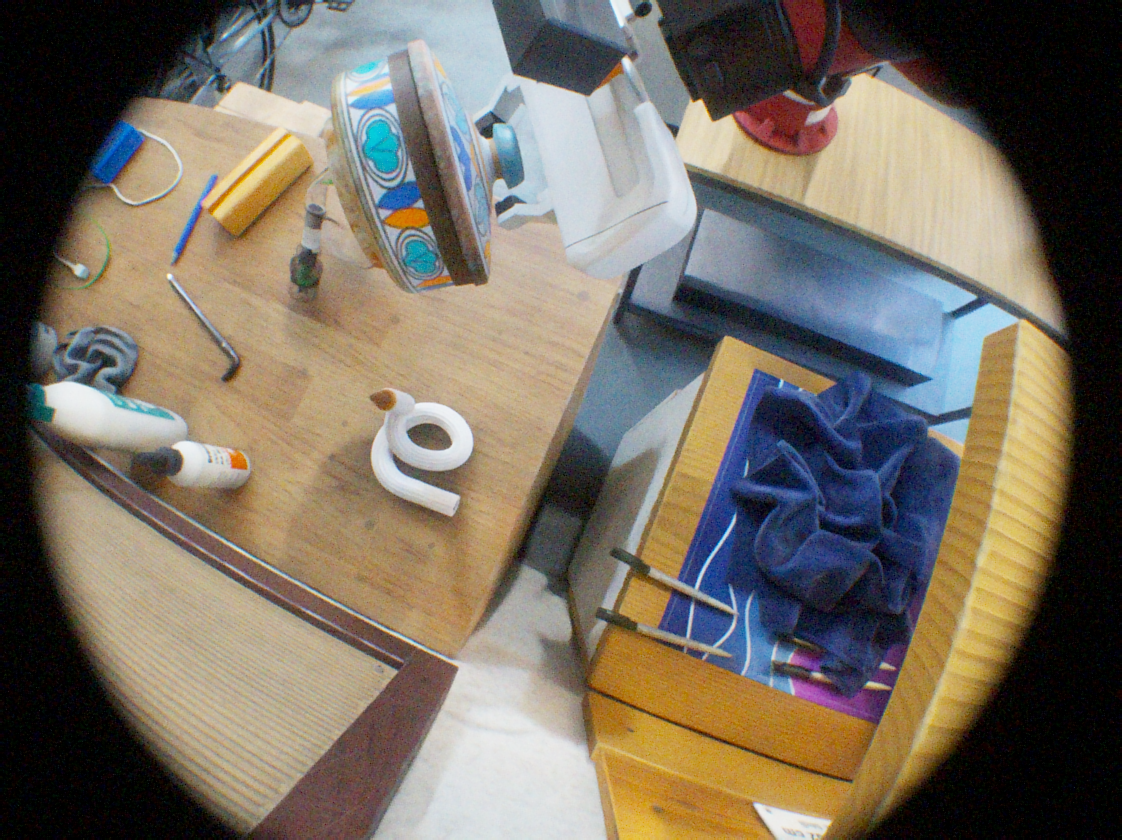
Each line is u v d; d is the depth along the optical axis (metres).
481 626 0.609
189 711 0.194
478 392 0.511
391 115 0.227
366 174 0.233
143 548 0.324
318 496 0.491
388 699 0.285
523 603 0.830
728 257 1.244
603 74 0.199
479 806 0.260
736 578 0.505
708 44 0.193
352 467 0.496
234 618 0.303
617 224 0.244
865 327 1.208
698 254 1.246
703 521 0.523
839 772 0.469
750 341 1.306
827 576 0.459
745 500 0.525
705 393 0.551
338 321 0.527
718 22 0.181
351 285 0.535
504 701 0.421
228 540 0.489
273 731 0.215
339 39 1.711
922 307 1.220
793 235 1.532
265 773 0.183
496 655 0.530
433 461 0.474
